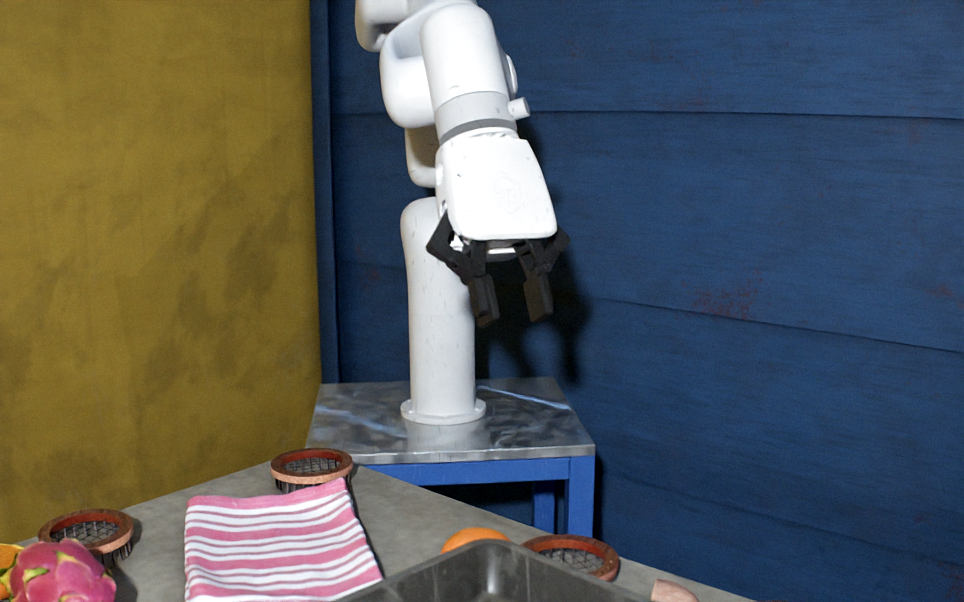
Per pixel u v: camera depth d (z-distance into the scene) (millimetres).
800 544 1396
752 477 1430
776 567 1430
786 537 1412
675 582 775
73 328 1591
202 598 705
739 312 1396
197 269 1776
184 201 1735
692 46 1368
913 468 1249
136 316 1686
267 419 1951
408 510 934
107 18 1560
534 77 1576
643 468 1569
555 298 1642
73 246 1572
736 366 1422
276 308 1935
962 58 1106
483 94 842
